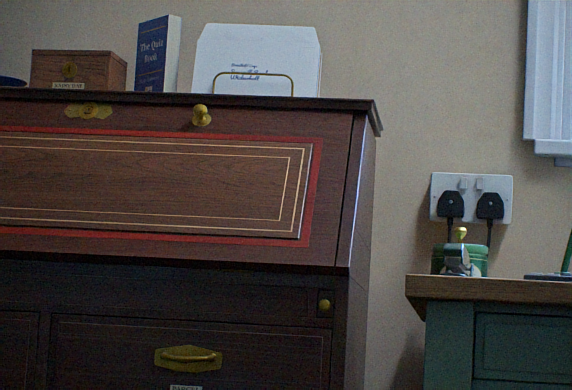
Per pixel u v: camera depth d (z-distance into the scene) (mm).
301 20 2780
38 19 2847
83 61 2585
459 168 2705
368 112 2457
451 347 1901
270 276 2247
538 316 1905
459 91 2723
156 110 2477
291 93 2528
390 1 2763
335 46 2765
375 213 2713
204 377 2238
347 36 2764
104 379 2257
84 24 2833
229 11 2800
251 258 2240
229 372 2234
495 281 1878
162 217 2306
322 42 2769
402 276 2692
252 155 2385
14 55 2843
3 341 2285
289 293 2242
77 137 2441
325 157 2374
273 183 2339
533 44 2692
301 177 2344
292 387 2219
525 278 1912
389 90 2740
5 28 2853
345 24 2768
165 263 2263
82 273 2285
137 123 2459
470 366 1895
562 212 2670
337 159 2370
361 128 2424
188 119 2457
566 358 1890
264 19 2789
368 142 2500
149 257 2257
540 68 2689
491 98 2714
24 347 2280
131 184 2359
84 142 2432
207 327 2250
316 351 2221
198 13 2807
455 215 2638
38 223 2315
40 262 2296
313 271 2233
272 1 2792
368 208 2568
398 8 2759
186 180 2357
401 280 2691
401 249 2699
